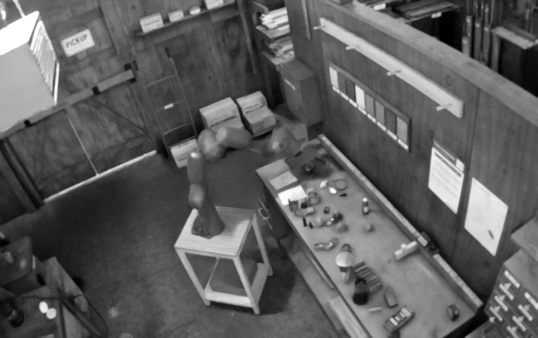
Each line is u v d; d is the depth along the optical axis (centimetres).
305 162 260.1
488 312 151.8
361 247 224.8
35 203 443.5
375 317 191.6
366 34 194.1
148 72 421.1
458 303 186.0
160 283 340.5
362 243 226.6
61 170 445.6
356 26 199.3
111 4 366.3
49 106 154.5
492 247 162.4
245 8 424.3
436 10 470.2
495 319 147.9
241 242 263.5
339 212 246.6
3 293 231.7
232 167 435.9
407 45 167.7
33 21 159.0
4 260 257.7
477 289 184.1
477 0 445.6
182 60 429.3
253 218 281.9
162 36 406.1
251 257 345.7
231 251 258.9
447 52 152.5
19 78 142.8
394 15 463.5
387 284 204.0
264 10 385.3
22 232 419.6
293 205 245.1
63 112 411.6
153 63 418.0
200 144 234.7
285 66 285.1
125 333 307.0
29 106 150.6
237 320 302.8
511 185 138.7
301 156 258.7
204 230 268.0
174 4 392.4
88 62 393.0
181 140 481.5
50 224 421.2
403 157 210.1
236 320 303.0
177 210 403.1
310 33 250.9
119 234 392.1
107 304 331.3
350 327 253.0
